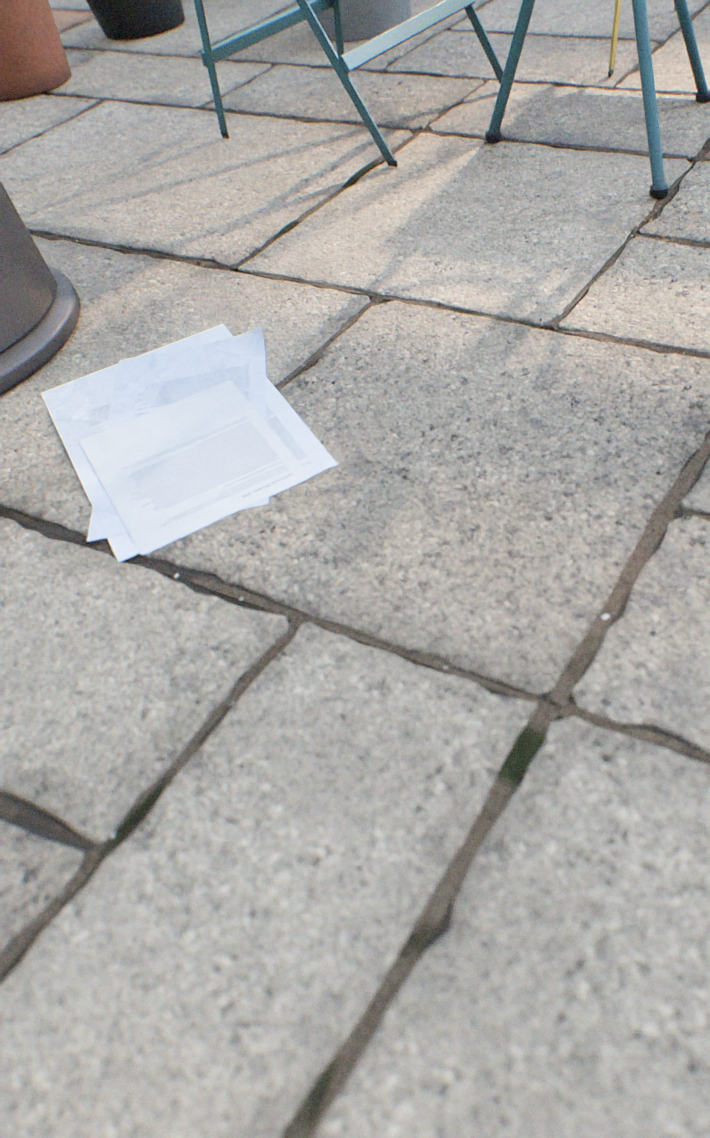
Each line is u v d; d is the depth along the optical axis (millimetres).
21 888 738
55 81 2157
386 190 1598
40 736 842
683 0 1558
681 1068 602
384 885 710
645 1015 626
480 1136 586
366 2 2141
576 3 2247
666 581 901
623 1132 580
